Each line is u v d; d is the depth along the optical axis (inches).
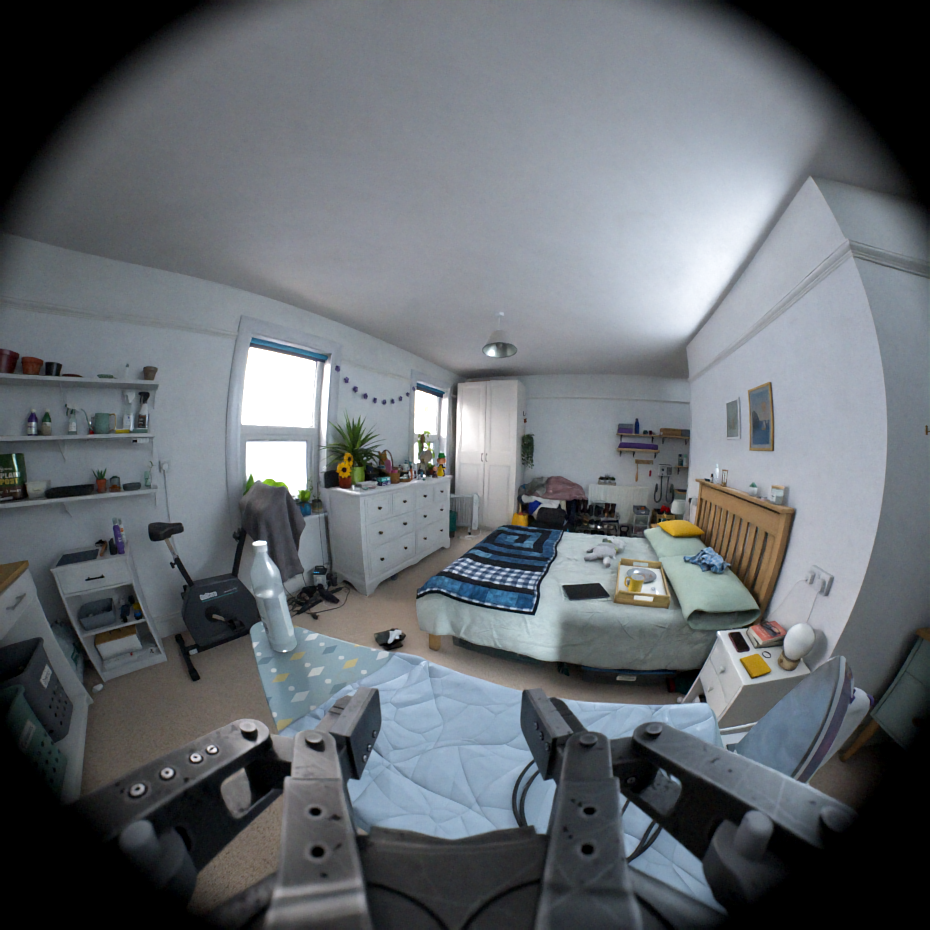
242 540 53.92
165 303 34.04
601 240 43.77
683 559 51.70
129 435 28.96
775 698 11.13
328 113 12.67
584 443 165.51
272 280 56.15
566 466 171.31
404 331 109.03
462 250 54.77
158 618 33.63
